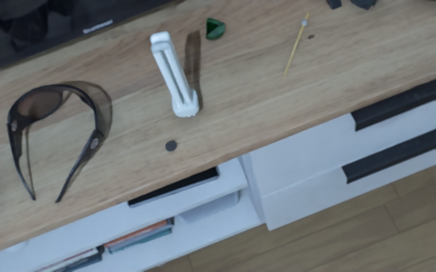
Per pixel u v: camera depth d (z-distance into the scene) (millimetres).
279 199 872
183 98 661
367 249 1048
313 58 699
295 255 1067
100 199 649
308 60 699
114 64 756
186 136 673
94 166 675
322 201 958
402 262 1023
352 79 672
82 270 1009
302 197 903
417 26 695
